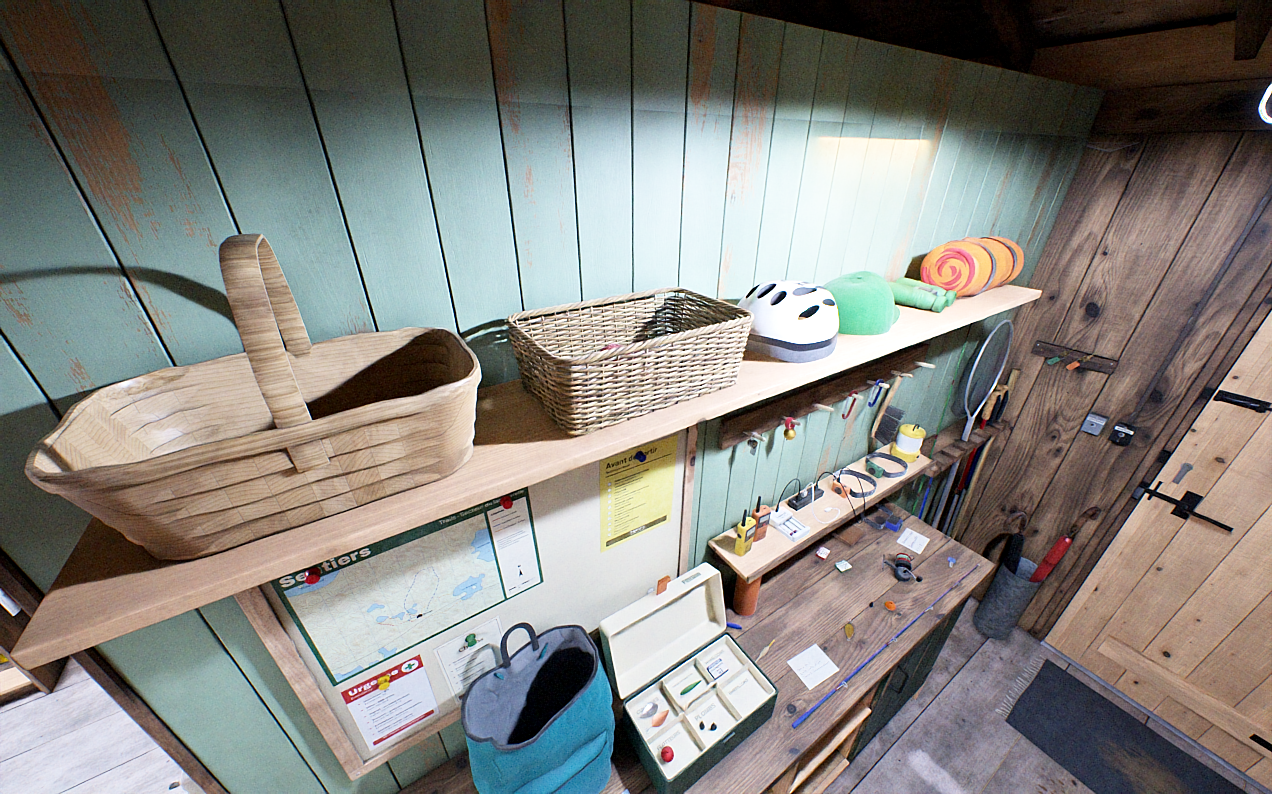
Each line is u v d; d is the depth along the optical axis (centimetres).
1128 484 189.1
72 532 55.5
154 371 51.4
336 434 44.1
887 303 99.0
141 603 39.9
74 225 45.9
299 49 49.6
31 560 54.5
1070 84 148.0
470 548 88.3
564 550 103.3
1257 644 170.3
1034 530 222.9
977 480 236.6
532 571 100.2
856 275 104.5
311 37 49.8
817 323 84.5
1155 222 164.9
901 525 179.3
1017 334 208.4
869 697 158.7
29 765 185.2
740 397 74.3
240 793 83.3
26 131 42.1
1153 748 190.9
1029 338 205.0
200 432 54.6
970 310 116.4
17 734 195.1
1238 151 146.3
